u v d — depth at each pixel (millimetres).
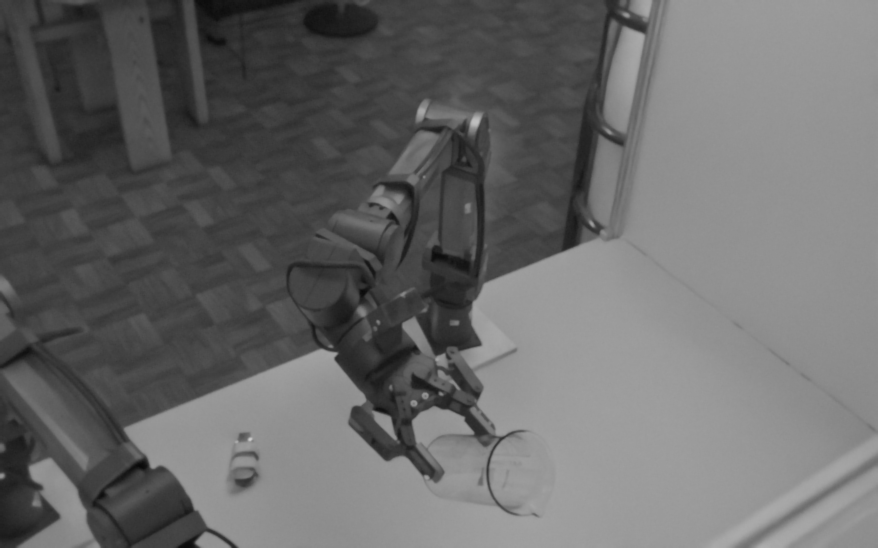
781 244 1455
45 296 2785
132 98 3143
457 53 4140
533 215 3224
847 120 1289
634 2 1911
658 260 1704
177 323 2723
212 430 1357
